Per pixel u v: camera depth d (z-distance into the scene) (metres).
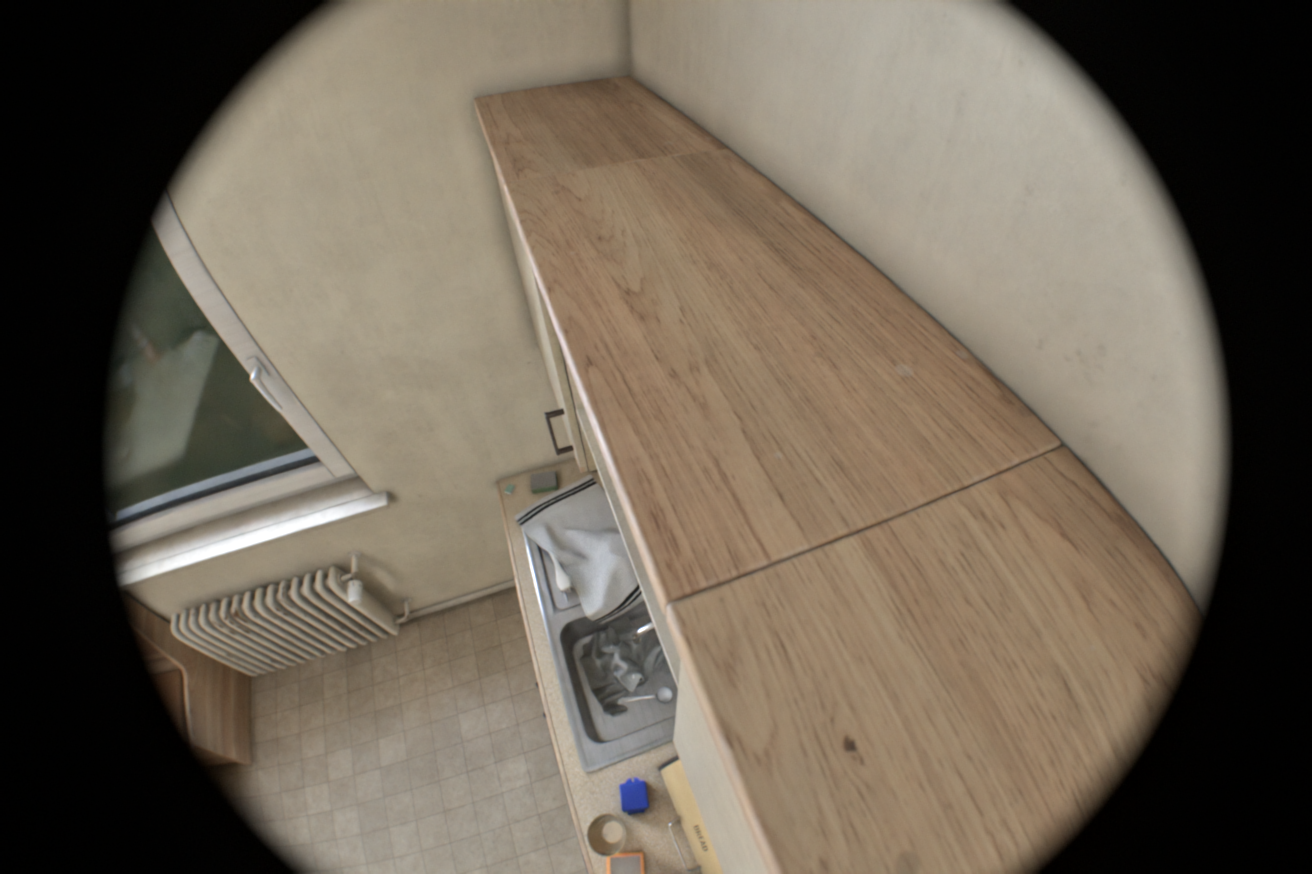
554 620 1.475
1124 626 0.258
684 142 0.705
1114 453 0.312
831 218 0.537
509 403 1.544
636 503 0.316
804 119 0.521
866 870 0.194
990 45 0.294
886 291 0.464
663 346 0.413
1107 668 0.244
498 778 1.905
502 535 2.082
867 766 0.222
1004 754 0.221
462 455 1.640
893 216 0.450
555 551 1.578
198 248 0.875
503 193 0.942
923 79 0.362
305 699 2.061
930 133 0.377
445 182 1.001
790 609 0.273
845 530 0.304
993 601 0.273
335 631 1.934
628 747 1.260
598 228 0.538
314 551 1.717
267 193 0.869
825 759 0.225
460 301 1.226
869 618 0.269
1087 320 0.306
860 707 0.240
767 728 0.235
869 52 0.402
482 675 2.167
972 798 0.210
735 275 0.479
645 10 0.800
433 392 1.405
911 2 0.338
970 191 0.362
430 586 2.181
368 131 0.869
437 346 1.298
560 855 1.735
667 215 0.557
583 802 1.178
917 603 0.274
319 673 2.140
